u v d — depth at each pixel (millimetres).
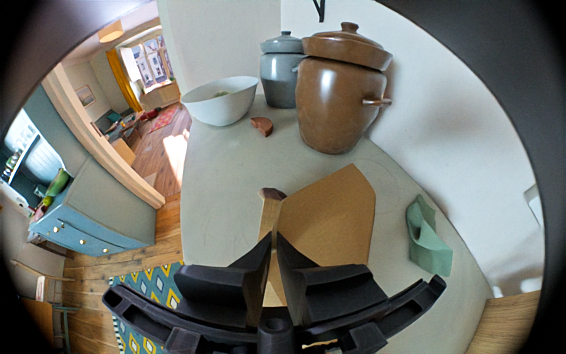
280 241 86
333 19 279
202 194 235
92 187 309
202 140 357
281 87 411
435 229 163
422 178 240
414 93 200
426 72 154
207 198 230
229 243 177
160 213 956
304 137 325
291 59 340
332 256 122
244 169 283
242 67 635
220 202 226
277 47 317
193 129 404
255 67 668
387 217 202
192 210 209
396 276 126
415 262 132
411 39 143
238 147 333
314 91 211
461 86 99
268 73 384
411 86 200
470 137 111
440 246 112
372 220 166
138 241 571
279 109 486
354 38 135
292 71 368
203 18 348
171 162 1450
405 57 179
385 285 121
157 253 690
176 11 256
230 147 333
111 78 1320
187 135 1879
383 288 118
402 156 286
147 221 775
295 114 458
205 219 200
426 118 195
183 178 259
